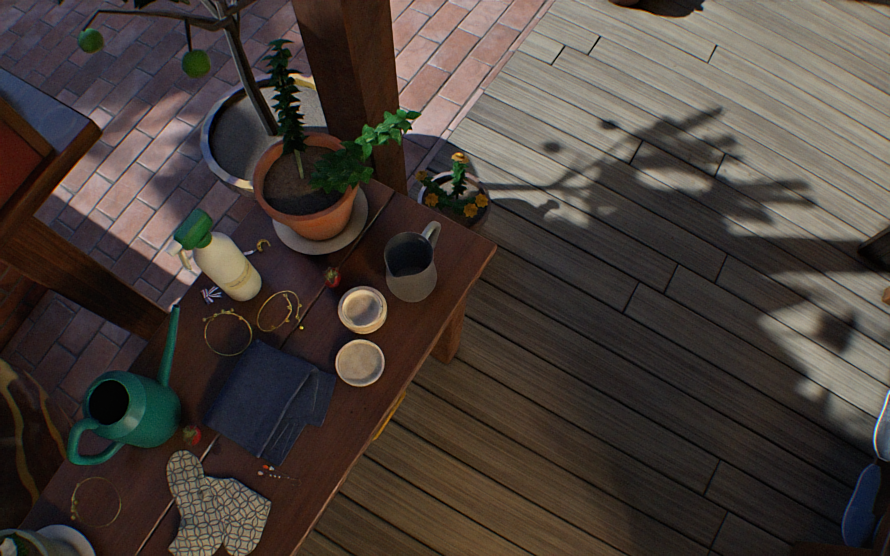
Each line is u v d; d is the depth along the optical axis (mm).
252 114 1710
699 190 2009
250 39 2239
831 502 1646
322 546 1620
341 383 979
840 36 2297
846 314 1855
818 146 2086
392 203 1090
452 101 2132
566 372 1798
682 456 1704
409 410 1754
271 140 1677
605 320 1848
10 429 1188
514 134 2078
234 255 888
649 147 2066
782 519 1632
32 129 714
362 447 944
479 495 1671
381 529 1638
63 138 773
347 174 755
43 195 771
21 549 583
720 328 1839
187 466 926
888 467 1525
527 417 1747
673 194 2002
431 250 918
